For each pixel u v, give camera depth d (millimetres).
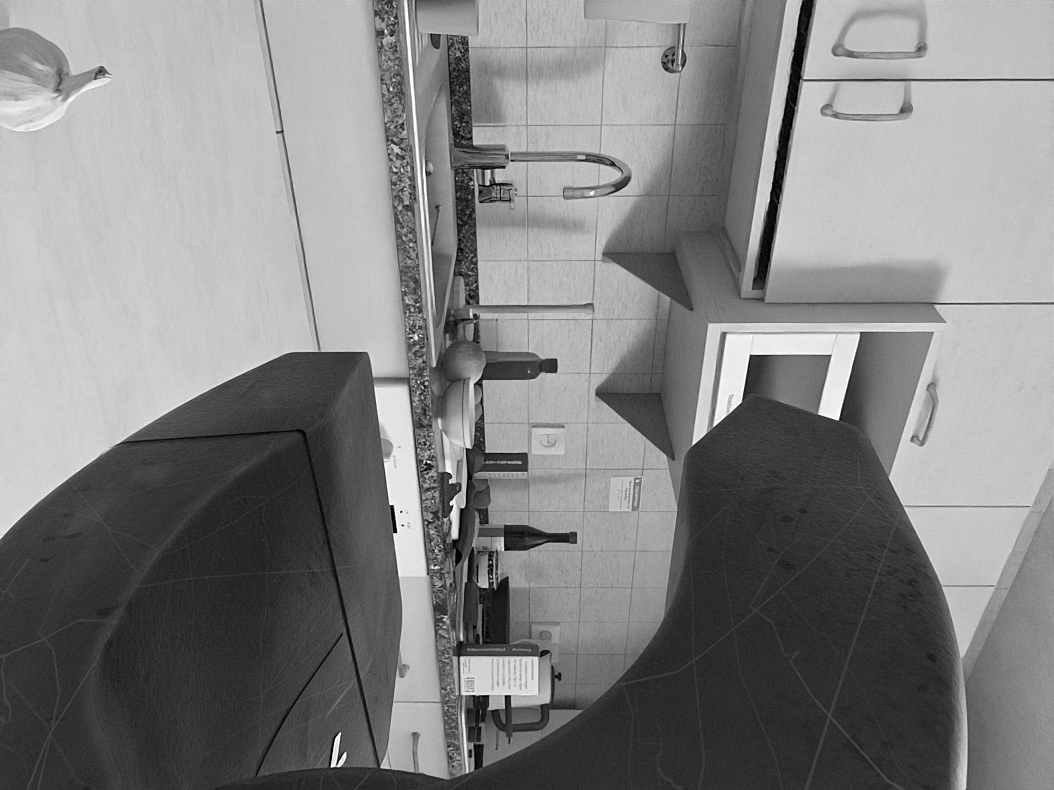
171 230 736
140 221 678
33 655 67
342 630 119
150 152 696
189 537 83
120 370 645
